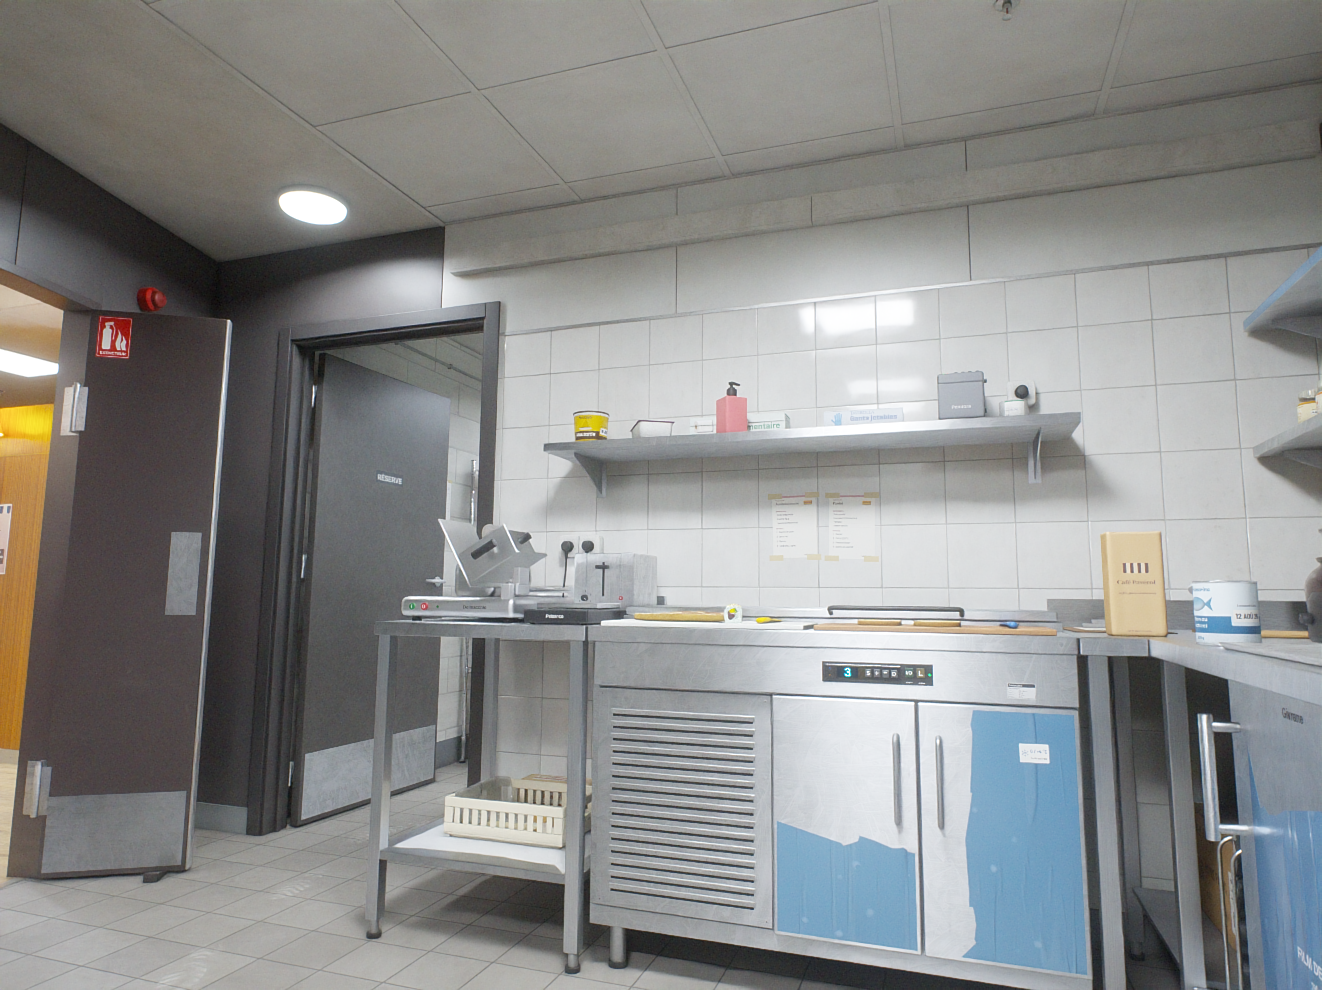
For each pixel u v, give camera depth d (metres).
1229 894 1.901
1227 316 2.450
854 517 2.740
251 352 3.710
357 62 2.392
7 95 2.563
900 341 2.760
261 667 3.462
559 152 2.868
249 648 3.515
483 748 2.998
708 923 2.097
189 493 3.065
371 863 2.403
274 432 3.590
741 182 3.018
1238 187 2.481
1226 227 2.479
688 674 2.151
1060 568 2.518
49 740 2.870
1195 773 2.341
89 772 2.886
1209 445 2.426
